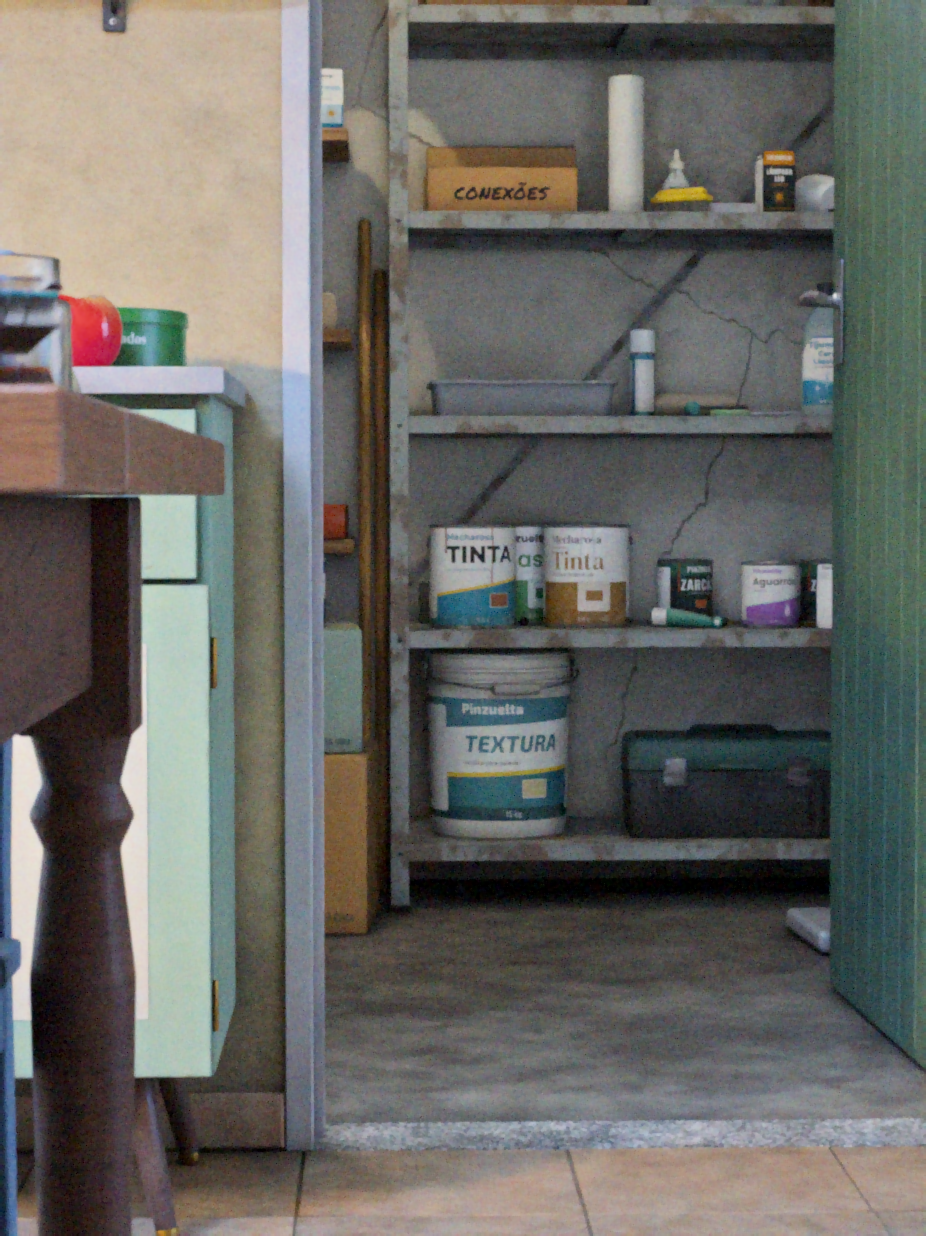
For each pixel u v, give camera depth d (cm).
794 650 513.0
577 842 474.6
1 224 294.0
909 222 343.7
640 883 507.2
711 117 508.1
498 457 509.6
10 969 167.4
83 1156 161.0
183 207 294.5
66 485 84.9
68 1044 160.5
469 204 474.0
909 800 344.9
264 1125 298.4
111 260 294.5
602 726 512.5
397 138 466.3
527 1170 290.6
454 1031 366.4
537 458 509.9
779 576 477.6
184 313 273.1
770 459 511.3
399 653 470.2
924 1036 337.2
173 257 294.7
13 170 293.8
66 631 146.1
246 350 295.4
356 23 505.2
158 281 294.8
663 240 507.8
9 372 98.0
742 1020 374.0
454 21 466.0
